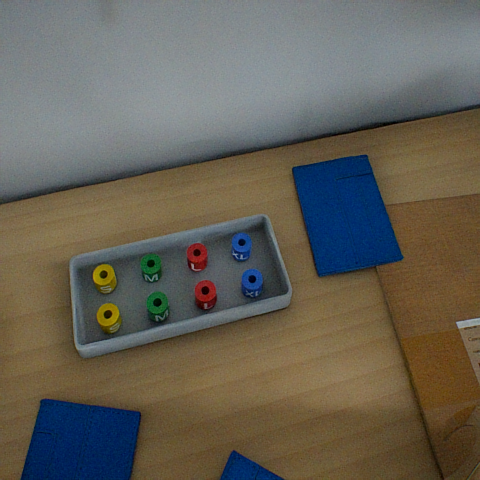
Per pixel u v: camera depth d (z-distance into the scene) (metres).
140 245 0.384
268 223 0.396
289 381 0.346
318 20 0.389
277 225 0.415
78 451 0.314
